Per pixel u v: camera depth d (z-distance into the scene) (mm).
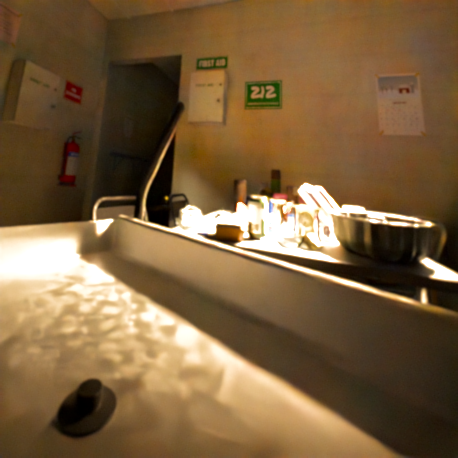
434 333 295
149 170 745
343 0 2407
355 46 2294
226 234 789
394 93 2126
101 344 346
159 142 732
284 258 704
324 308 372
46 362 306
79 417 239
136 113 3963
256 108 2472
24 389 267
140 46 3073
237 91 2569
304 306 390
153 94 4488
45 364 303
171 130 720
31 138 2302
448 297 1785
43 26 2420
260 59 2556
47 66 2461
